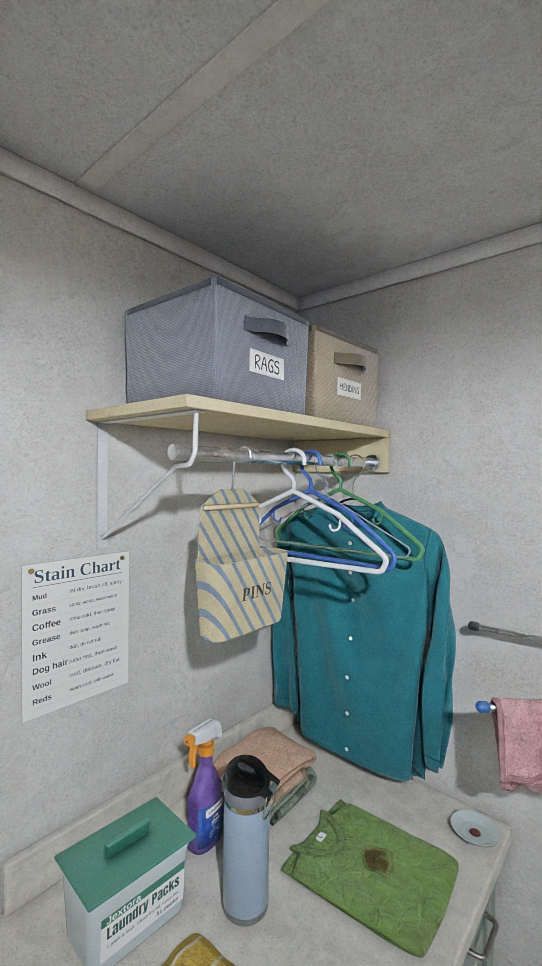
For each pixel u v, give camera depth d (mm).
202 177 804
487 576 1012
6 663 771
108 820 905
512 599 979
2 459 756
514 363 970
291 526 1211
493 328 997
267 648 1293
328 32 536
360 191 837
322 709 1170
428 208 887
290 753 1060
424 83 604
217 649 1145
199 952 706
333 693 1150
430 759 980
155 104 645
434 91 616
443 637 959
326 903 799
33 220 782
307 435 1131
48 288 804
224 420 830
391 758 1041
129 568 946
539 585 945
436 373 1082
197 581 753
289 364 876
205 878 845
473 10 508
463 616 1048
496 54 561
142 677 978
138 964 696
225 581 734
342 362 1001
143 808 843
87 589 874
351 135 699
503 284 983
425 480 1103
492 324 998
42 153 749
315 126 682
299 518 1199
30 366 785
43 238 795
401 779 1037
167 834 784
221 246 1048
